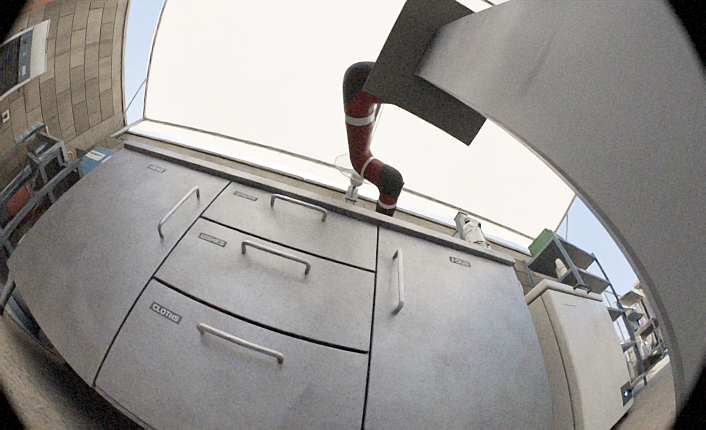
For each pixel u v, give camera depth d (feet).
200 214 1.894
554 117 0.197
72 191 1.400
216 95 6.751
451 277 2.182
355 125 2.535
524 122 0.253
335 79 6.524
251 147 7.609
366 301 1.739
